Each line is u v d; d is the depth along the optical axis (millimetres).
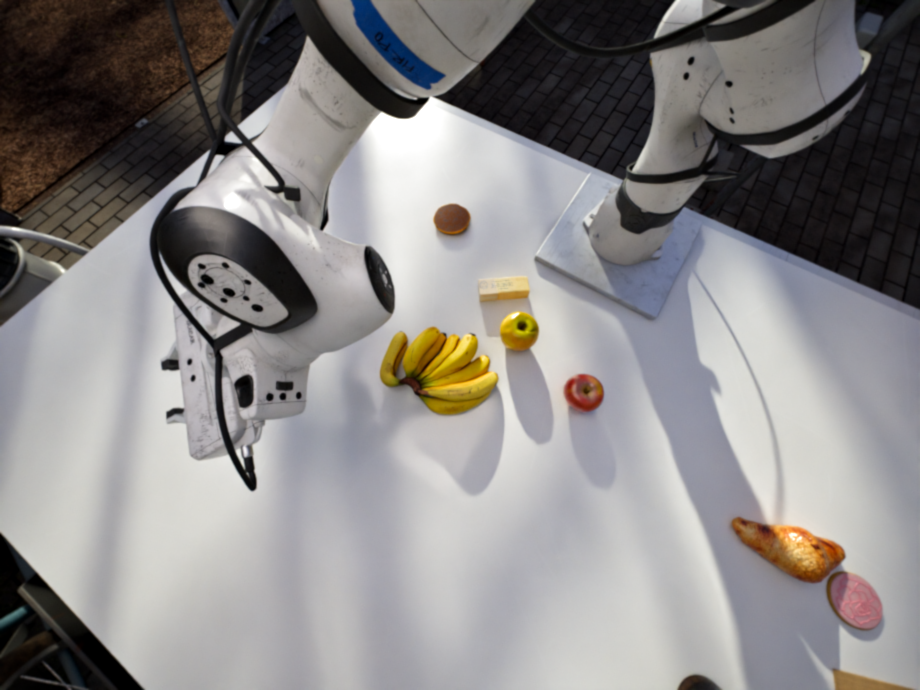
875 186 1703
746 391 613
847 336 646
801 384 616
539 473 572
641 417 600
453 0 144
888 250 1575
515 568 525
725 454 577
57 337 674
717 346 644
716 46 322
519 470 574
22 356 661
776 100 339
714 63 376
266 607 513
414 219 759
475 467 577
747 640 489
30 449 600
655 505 552
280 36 2212
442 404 580
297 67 243
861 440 581
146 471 583
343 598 515
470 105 1957
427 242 737
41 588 866
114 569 534
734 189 1308
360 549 537
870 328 651
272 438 599
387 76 187
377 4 146
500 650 490
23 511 565
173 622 509
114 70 2113
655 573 519
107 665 805
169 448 596
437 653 490
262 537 546
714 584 513
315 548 539
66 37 2240
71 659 849
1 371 651
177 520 556
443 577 522
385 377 596
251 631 503
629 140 1841
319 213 319
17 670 735
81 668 1091
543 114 1920
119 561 537
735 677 475
